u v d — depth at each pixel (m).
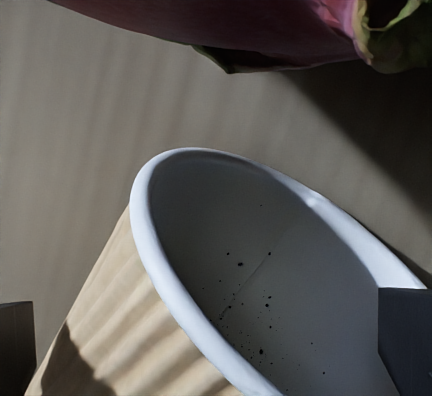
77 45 0.122
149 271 0.079
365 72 0.119
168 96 0.124
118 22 0.073
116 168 0.129
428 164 0.124
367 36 0.053
